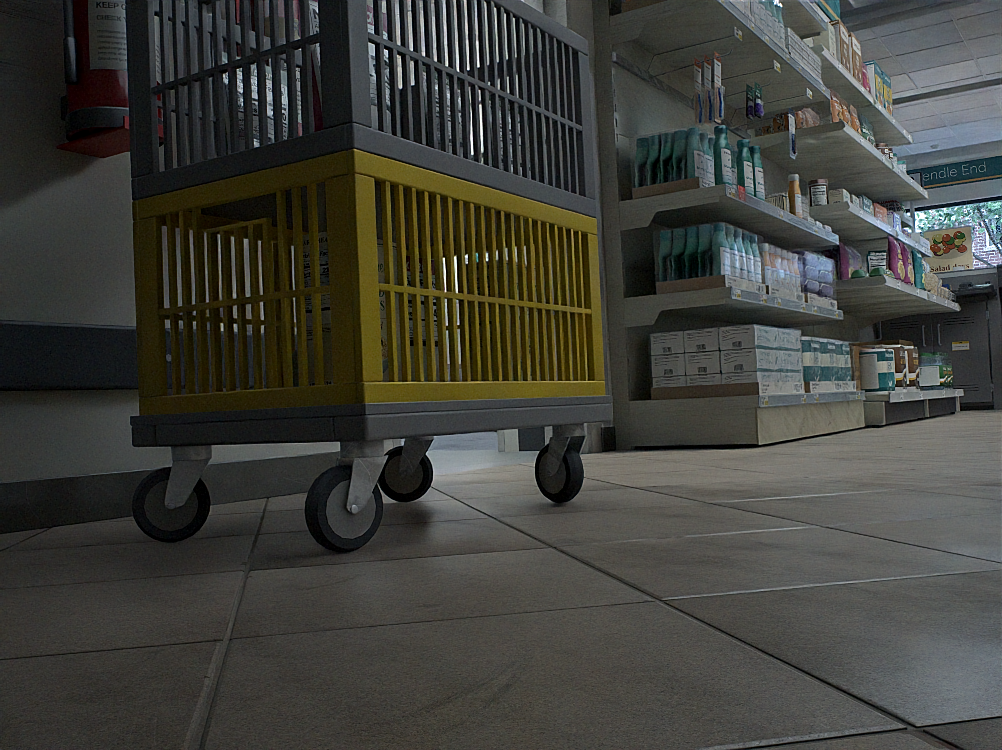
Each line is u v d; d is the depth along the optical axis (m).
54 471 1.618
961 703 0.499
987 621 0.670
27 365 1.566
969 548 0.975
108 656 0.687
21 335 1.561
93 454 1.680
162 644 0.720
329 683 0.591
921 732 0.465
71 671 0.650
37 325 1.585
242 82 1.227
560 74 1.560
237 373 1.928
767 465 2.260
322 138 1.152
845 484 1.706
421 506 1.669
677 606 0.768
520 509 1.545
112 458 1.710
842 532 1.126
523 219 1.572
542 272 1.468
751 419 3.054
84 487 1.653
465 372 1.292
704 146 3.266
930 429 3.799
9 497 1.544
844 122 4.337
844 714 0.490
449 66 1.308
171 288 1.297
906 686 0.532
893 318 6.679
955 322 6.472
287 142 1.182
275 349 1.203
